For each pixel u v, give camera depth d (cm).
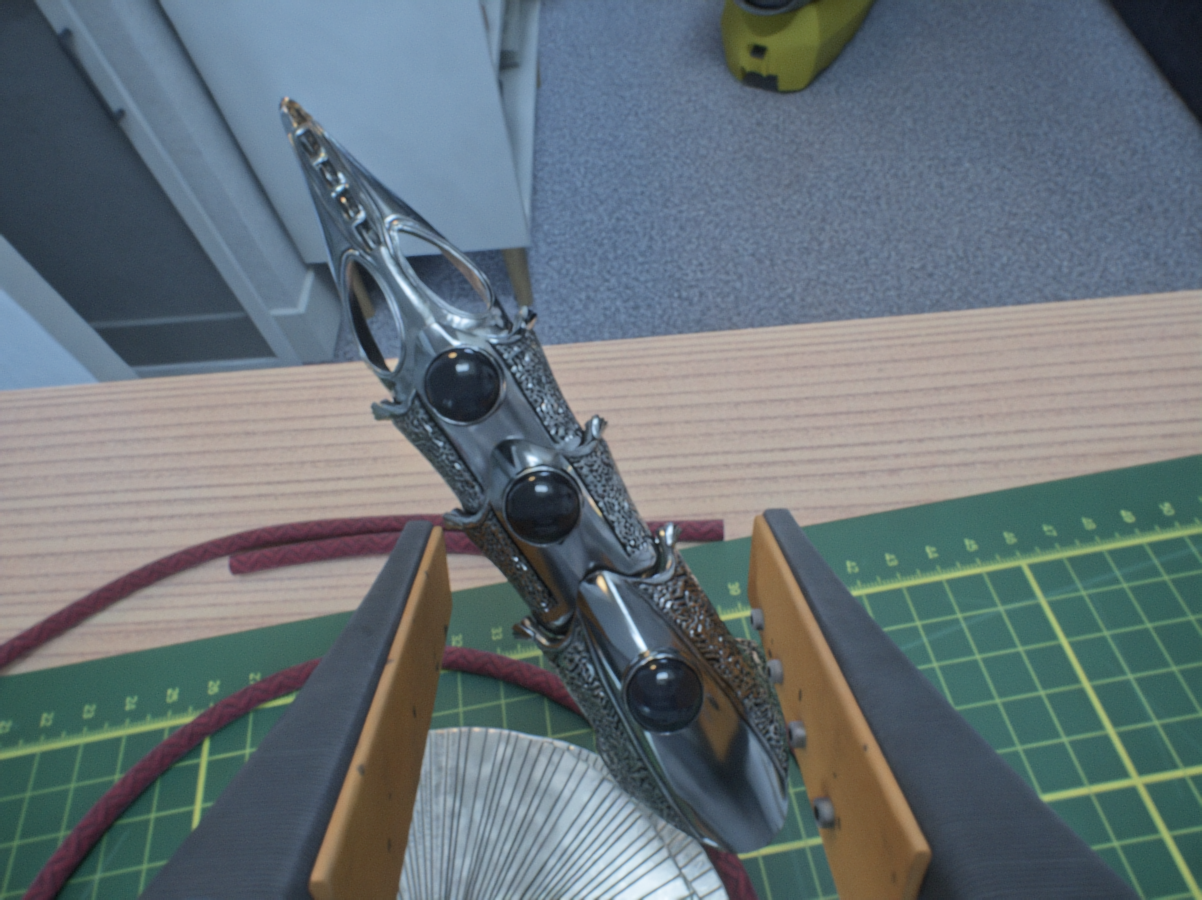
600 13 180.9
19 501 22.4
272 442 22.8
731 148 149.4
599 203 143.7
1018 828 5.2
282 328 120.5
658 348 23.6
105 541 21.4
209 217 103.6
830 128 150.2
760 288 128.4
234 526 21.3
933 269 127.5
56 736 18.2
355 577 20.1
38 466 23.0
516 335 9.1
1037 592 18.2
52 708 18.6
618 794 15.3
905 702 6.4
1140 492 19.4
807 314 124.4
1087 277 123.7
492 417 8.9
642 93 161.9
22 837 17.1
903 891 5.4
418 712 7.9
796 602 8.0
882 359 22.7
